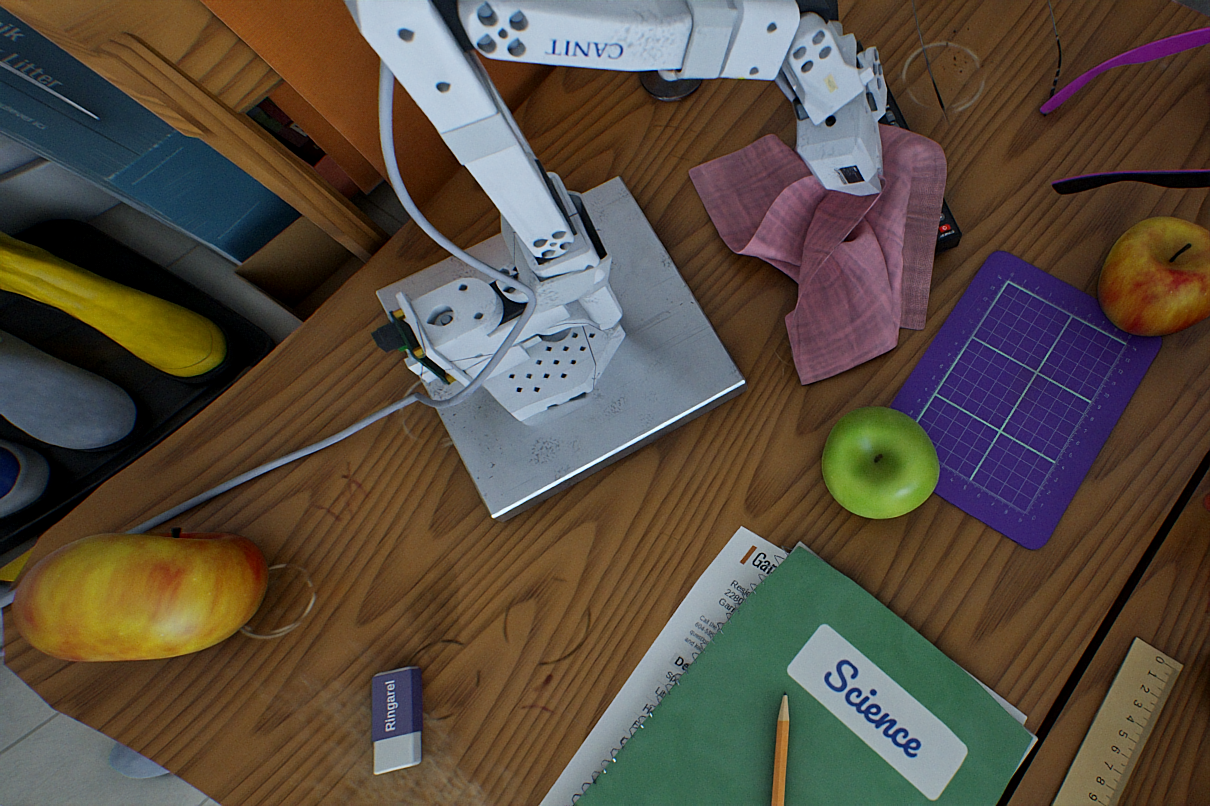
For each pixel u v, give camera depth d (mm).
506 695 457
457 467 497
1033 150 555
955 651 460
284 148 484
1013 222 540
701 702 446
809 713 443
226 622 437
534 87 596
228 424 506
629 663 461
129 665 468
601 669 460
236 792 448
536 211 351
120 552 413
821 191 527
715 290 529
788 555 470
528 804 441
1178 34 538
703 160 558
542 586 475
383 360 518
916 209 517
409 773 447
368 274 535
